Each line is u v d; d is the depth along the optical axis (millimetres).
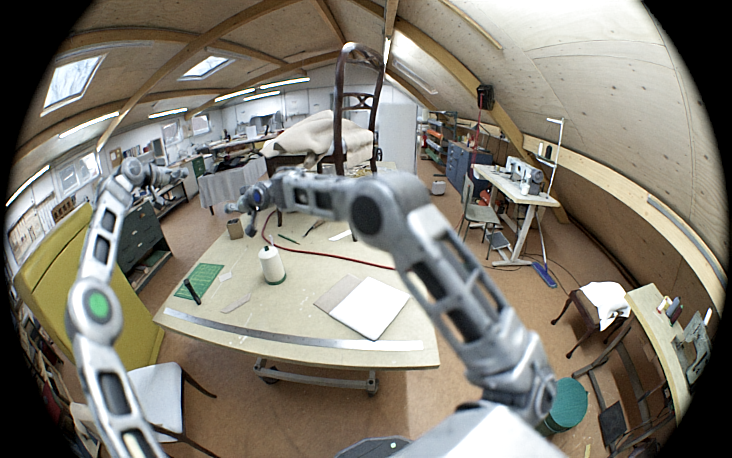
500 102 2131
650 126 348
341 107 771
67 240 429
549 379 199
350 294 773
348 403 1092
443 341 1443
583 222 2612
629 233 1239
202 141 6648
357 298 757
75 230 509
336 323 682
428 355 574
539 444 115
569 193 2426
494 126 3043
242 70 4297
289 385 1172
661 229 527
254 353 574
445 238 299
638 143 536
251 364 1268
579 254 2171
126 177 264
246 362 1275
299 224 1237
